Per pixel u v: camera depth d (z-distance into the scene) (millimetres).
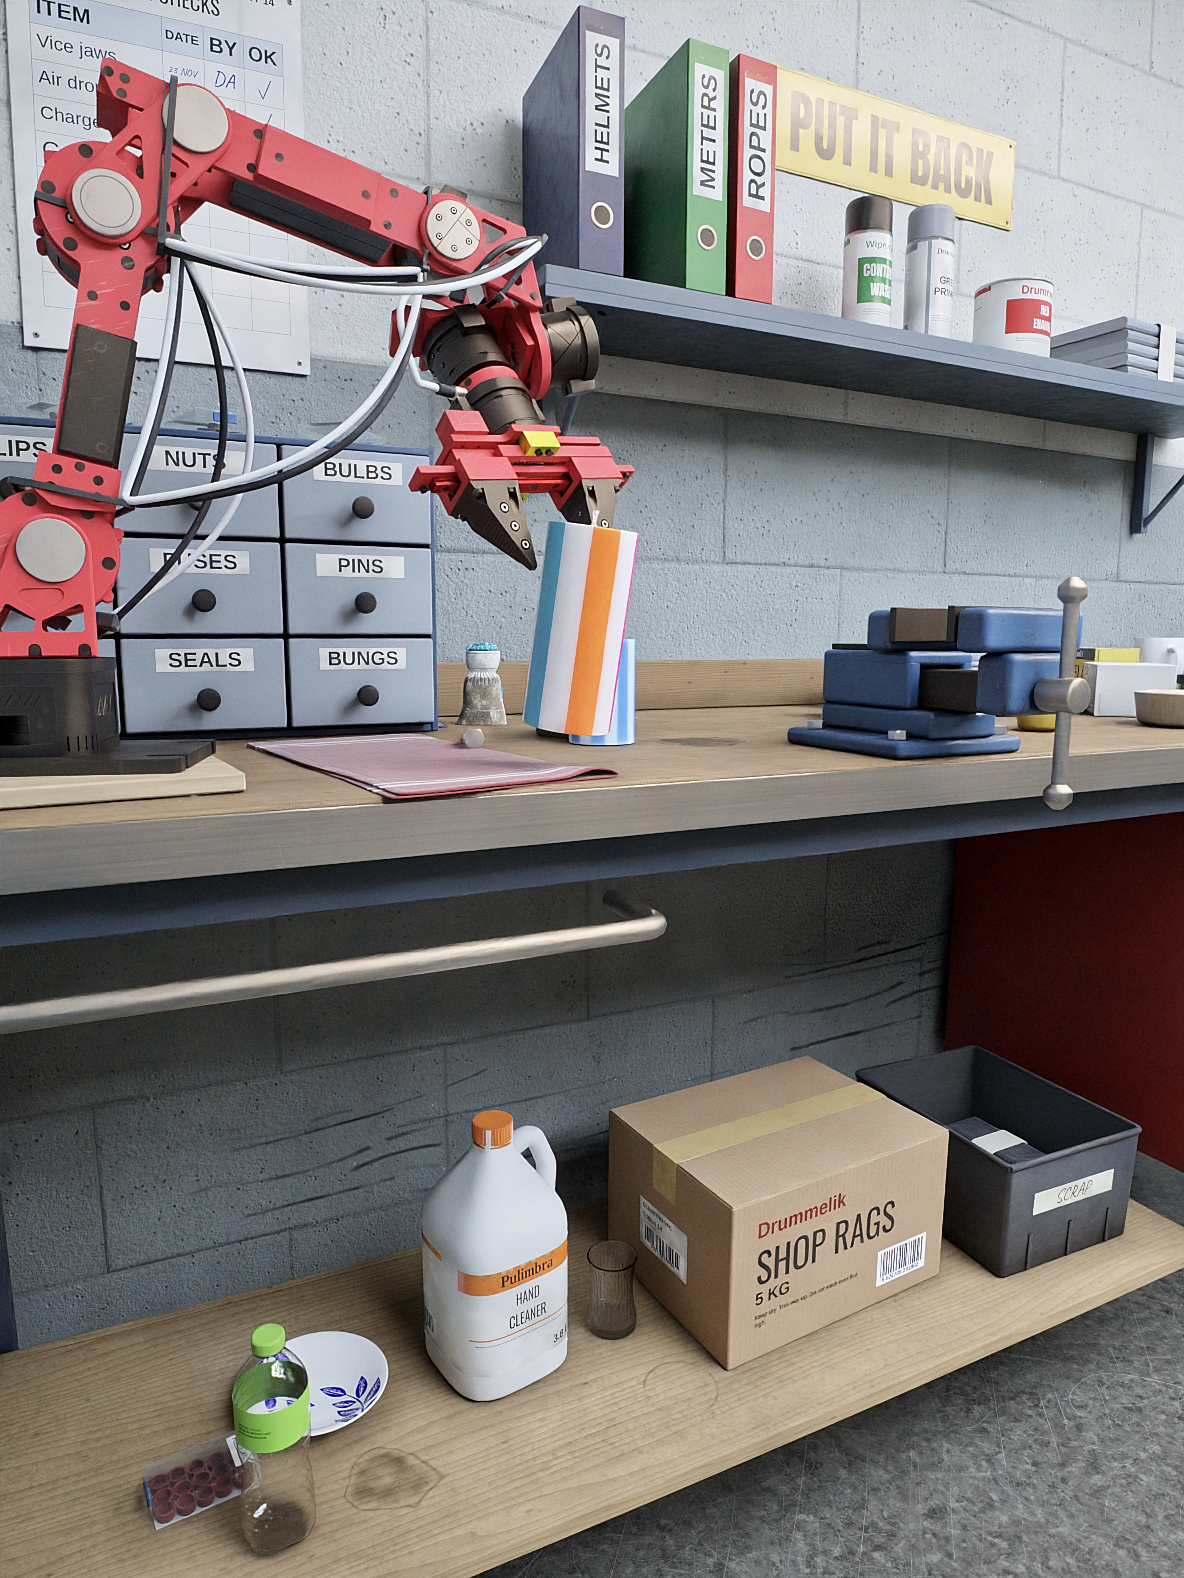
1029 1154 1419
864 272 1329
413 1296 1206
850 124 1439
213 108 647
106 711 699
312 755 832
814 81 1403
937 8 1482
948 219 1343
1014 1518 1115
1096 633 1823
